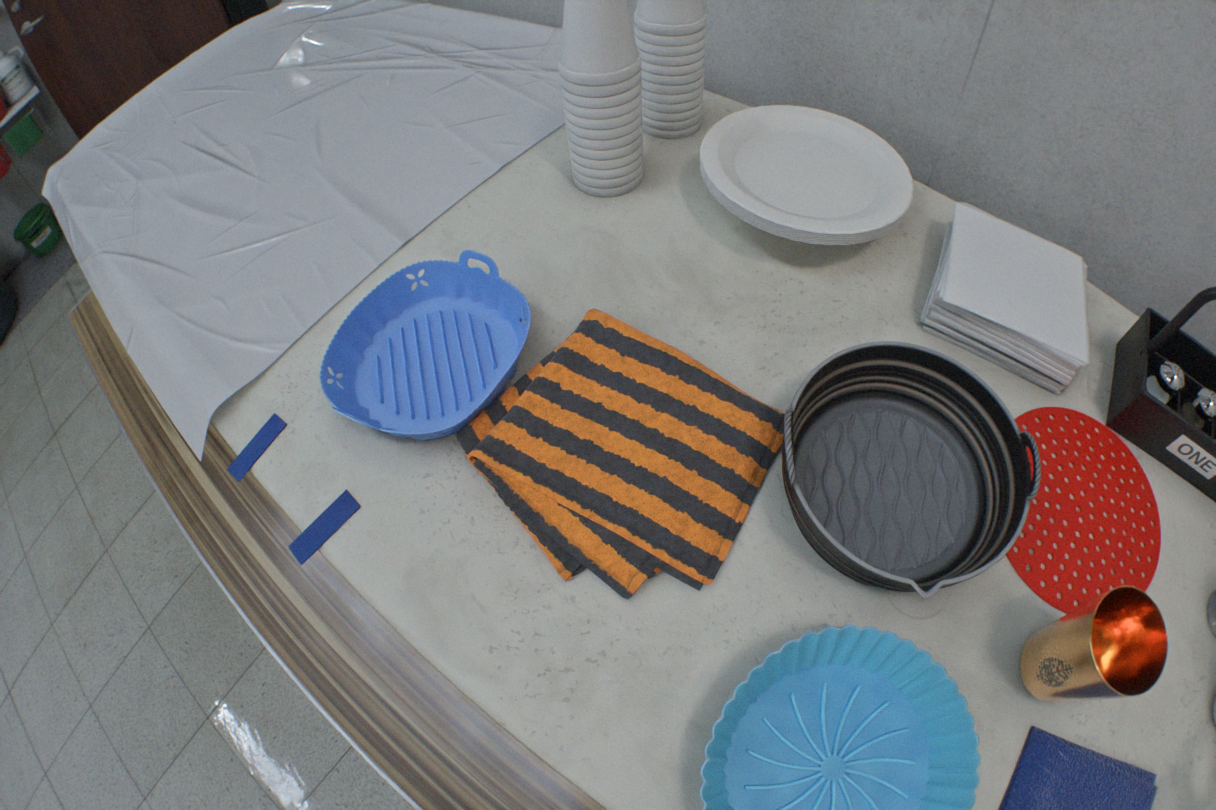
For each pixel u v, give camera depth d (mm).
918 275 596
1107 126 542
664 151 700
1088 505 462
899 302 578
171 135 847
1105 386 525
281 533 797
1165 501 460
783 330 563
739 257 609
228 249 660
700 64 630
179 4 1500
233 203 709
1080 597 423
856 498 477
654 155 696
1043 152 636
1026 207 716
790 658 401
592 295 589
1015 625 421
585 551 457
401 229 648
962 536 457
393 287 570
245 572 768
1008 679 401
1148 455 485
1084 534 450
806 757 383
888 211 541
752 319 570
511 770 648
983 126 672
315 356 570
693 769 388
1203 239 535
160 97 952
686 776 386
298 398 546
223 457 860
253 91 883
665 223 636
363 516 486
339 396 516
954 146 727
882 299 580
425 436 494
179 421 556
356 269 622
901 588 396
